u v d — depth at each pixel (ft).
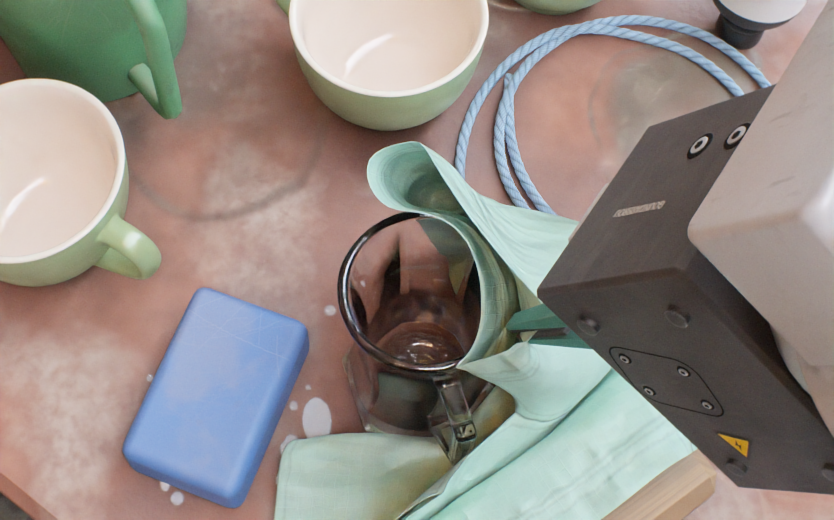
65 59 1.870
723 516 1.749
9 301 1.871
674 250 0.874
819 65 0.701
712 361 0.926
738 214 0.652
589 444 1.612
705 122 0.997
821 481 0.976
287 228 1.933
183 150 1.989
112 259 1.840
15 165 1.905
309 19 1.937
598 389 1.692
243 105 2.027
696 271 0.856
